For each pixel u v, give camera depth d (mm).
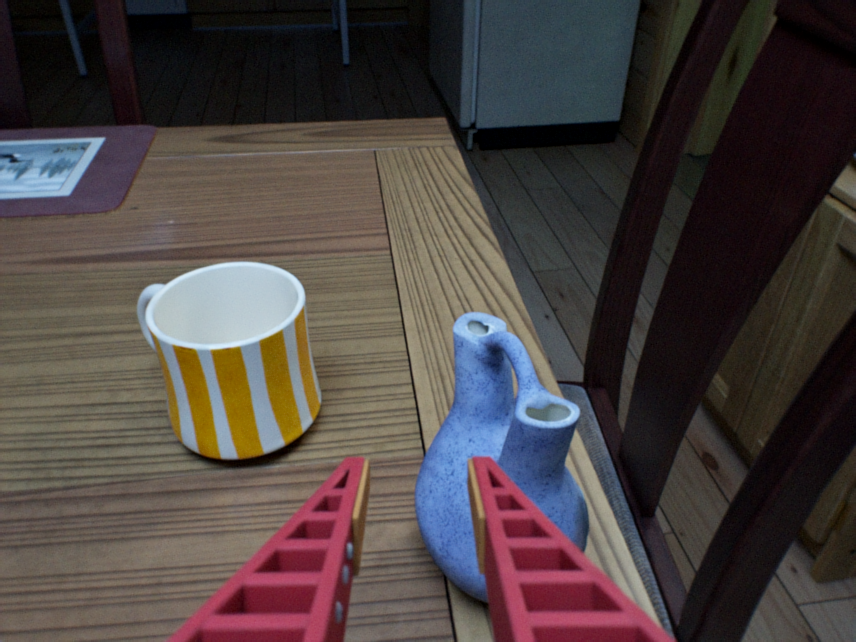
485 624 324
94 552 356
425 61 3831
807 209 508
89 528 368
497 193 2464
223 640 86
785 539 525
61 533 365
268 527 368
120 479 395
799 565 1231
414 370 474
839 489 1107
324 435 423
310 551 107
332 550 105
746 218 570
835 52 506
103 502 382
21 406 444
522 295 1930
